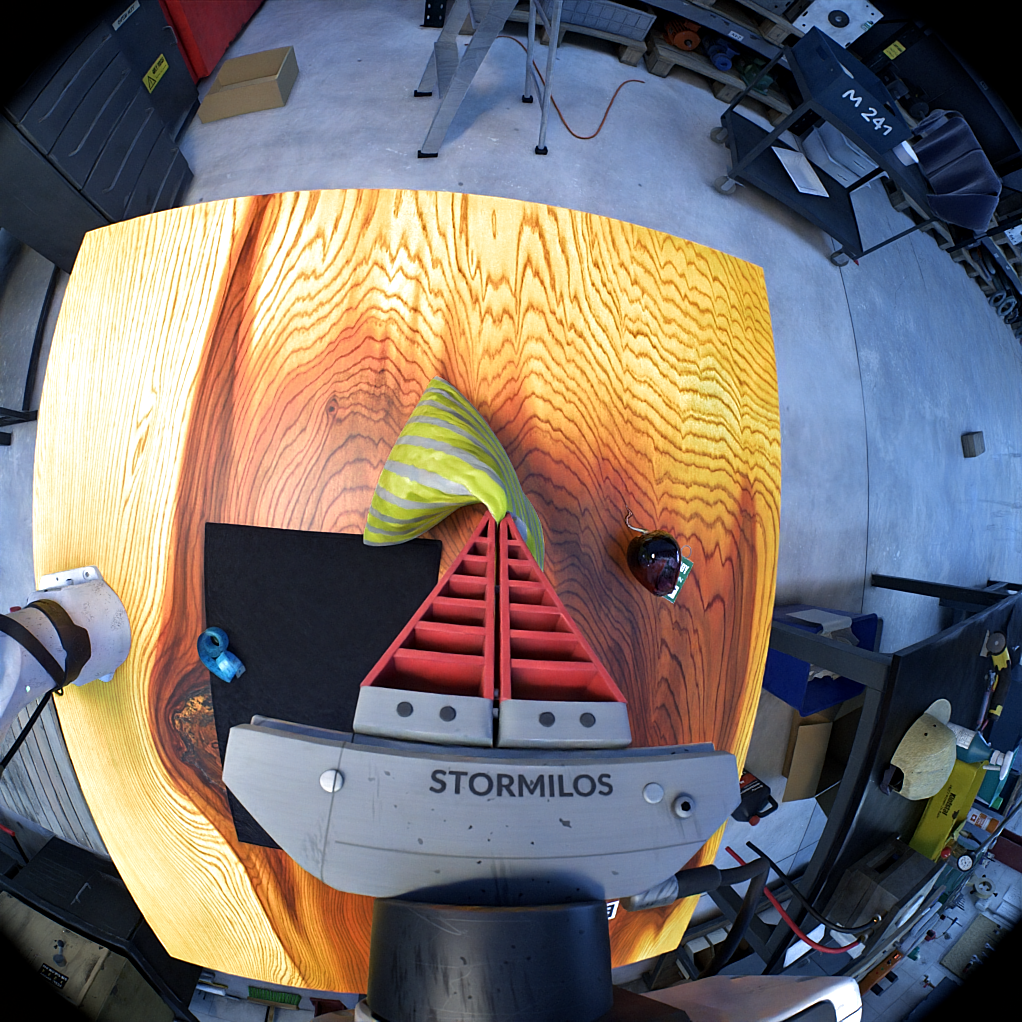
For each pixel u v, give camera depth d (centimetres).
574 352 58.0
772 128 153.2
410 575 54.5
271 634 51.3
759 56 117.3
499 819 8.6
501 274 55.7
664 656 62.2
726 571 63.8
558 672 12.6
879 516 166.1
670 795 9.3
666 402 60.9
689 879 8.3
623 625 60.6
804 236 154.7
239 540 50.2
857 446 161.2
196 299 47.5
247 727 9.2
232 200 47.3
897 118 66.5
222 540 49.7
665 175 139.1
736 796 9.4
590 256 58.1
